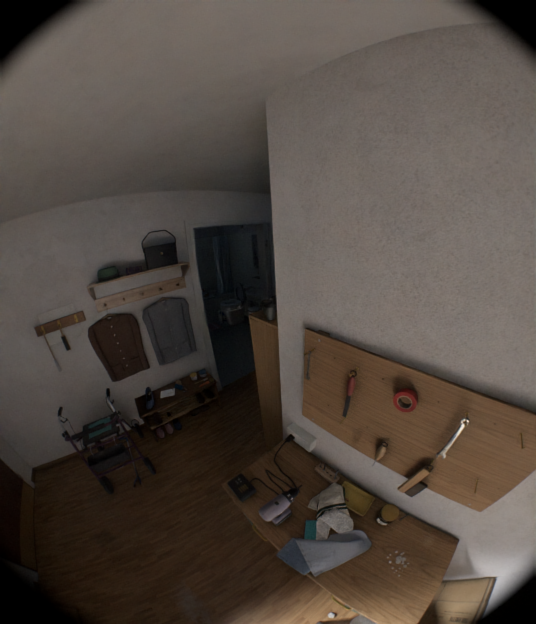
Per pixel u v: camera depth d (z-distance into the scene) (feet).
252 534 3.209
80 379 4.501
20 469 2.370
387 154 1.084
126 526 2.801
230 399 7.944
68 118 0.908
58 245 3.469
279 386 3.430
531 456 0.553
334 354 1.940
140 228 4.973
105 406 5.164
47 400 3.701
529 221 0.548
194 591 1.674
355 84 0.955
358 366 1.755
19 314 2.959
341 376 1.943
